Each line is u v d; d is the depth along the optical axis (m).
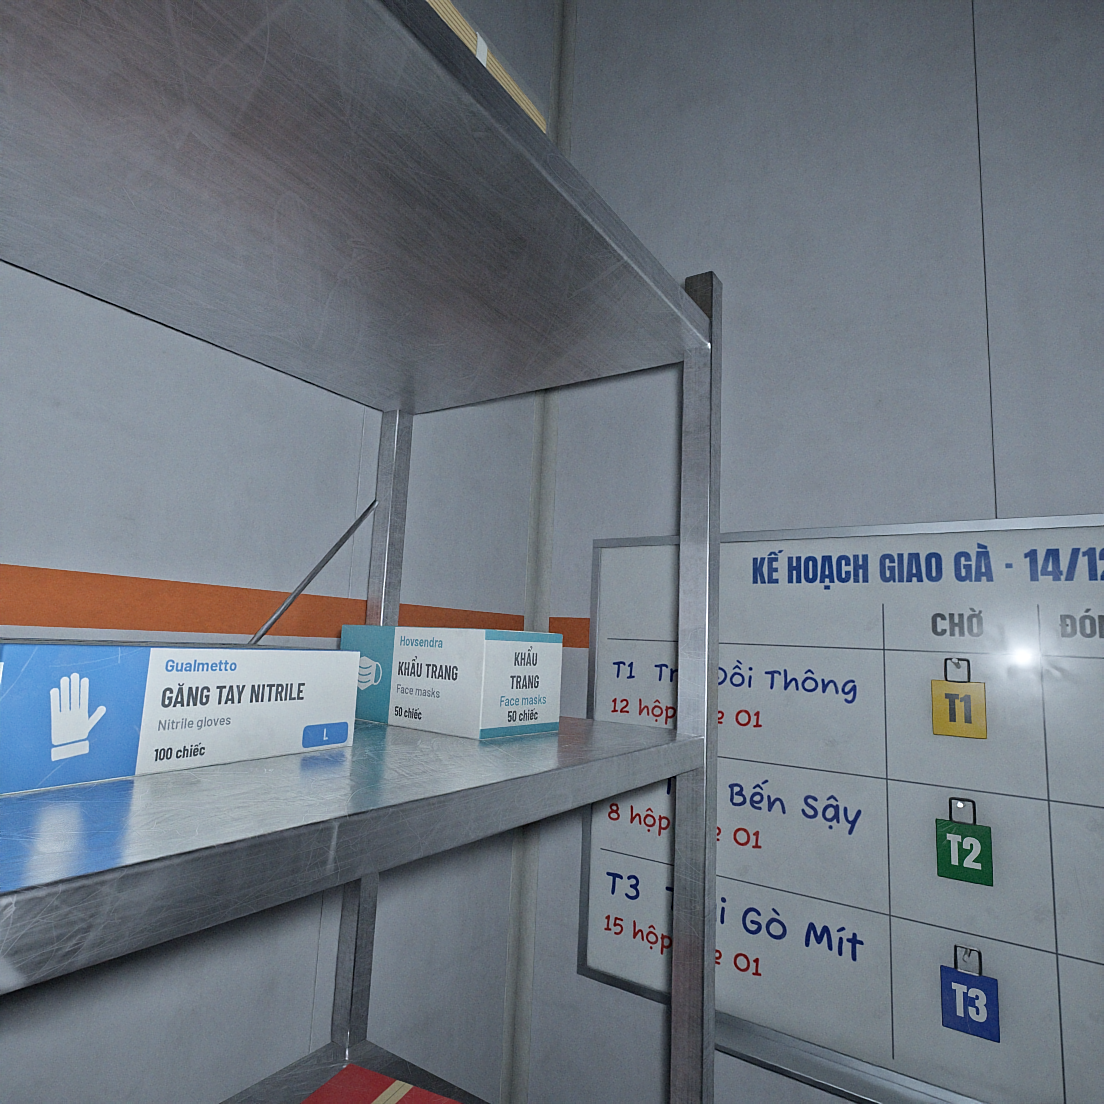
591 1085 1.136
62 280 0.611
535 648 0.590
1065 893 0.830
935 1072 0.875
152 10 0.339
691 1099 0.589
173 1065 0.741
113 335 0.721
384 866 0.309
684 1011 0.603
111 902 0.216
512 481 1.290
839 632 1.011
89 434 0.698
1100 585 0.853
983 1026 0.835
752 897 1.025
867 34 1.132
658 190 1.314
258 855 0.258
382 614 0.880
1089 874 0.820
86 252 0.563
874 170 1.094
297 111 0.400
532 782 0.404
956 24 1.057
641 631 1.185
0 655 0.304
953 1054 0.867
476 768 0.416
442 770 0.405
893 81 1.098
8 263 0.647
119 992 0.700
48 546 0.664
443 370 0.777
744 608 1.093
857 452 1.048
